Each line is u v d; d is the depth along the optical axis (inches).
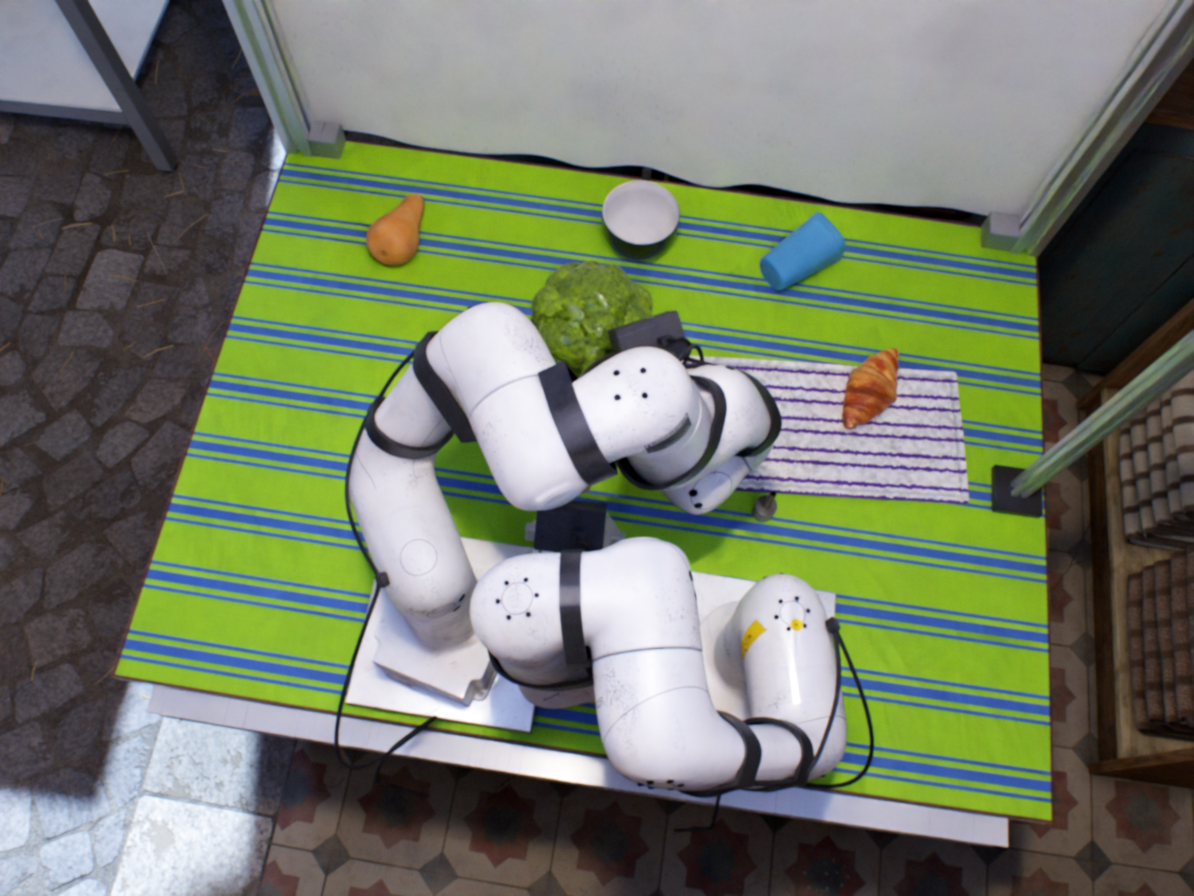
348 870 67.97
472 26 44.94
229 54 96.27
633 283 43.25
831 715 29.86
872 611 44.08
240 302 49.50
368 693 41.49
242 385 47.71
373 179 52.60
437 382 29.83
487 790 70.26
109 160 90.96
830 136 48.43
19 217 88.39
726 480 35.35
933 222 52.36
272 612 43.44
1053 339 77.71
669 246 51.36
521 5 43.71
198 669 42.40
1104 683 72.84
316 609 43.54
